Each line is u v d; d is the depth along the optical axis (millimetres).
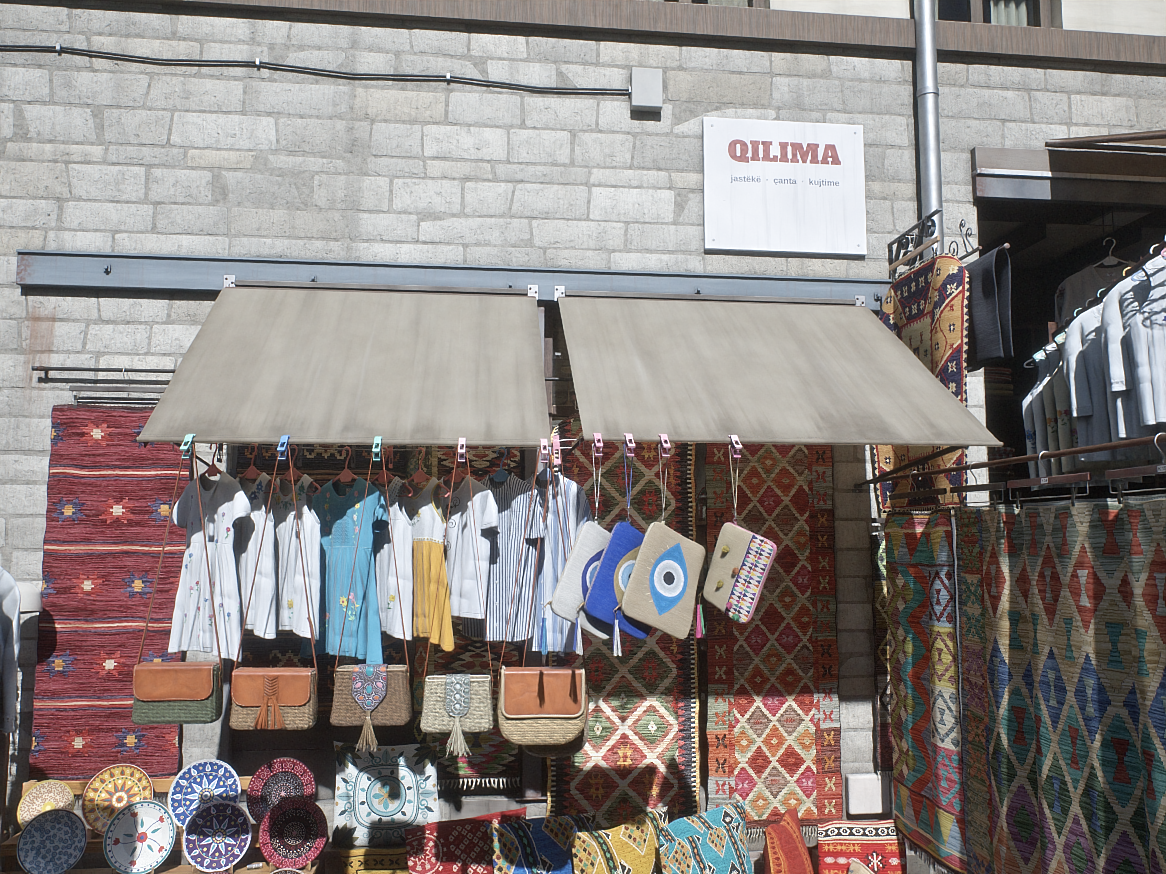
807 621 4029
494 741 3831
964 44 4411
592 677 3903
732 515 4045
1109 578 2594
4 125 3908
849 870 3677
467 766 3812
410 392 3273
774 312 4024
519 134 4160
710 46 4311
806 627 4025
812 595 4046
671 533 2915
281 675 2835
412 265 3993
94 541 3732
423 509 3189
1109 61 4504
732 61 4314
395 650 3842
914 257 4059
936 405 3307
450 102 4140
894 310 4078
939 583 3504
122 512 3764
